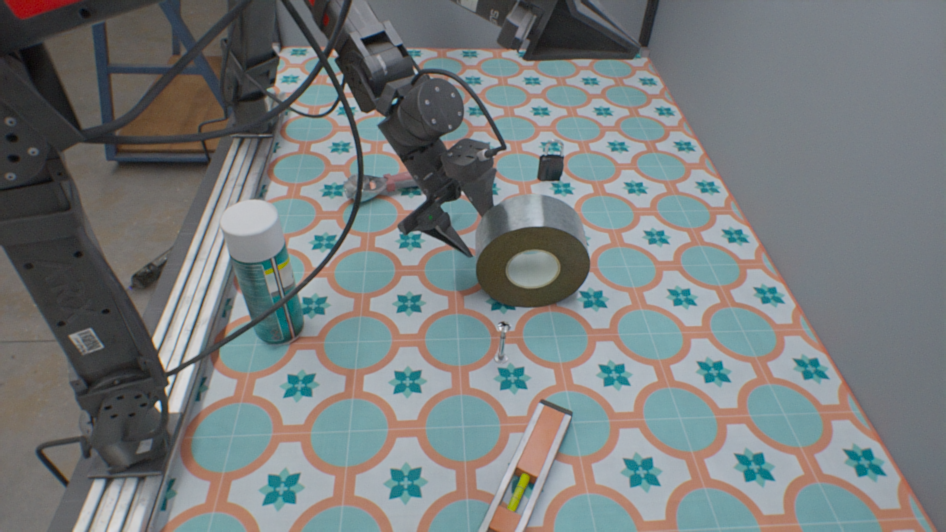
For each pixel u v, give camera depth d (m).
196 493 0.618
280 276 0.687
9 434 1.615
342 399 0.705
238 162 0.984
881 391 0.694
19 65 0.388
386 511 0.612
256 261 0.655
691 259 0.906
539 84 1.286
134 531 0.559
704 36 1.118
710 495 0.639
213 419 0.679
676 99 1.248
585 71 1.339
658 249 0.919
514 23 0.377
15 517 1.461
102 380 0.513
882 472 0.667
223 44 0.921
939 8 0.608
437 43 1.383
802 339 0.801
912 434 0.651
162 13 3.603
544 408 0.686
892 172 0.672
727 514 0.625
